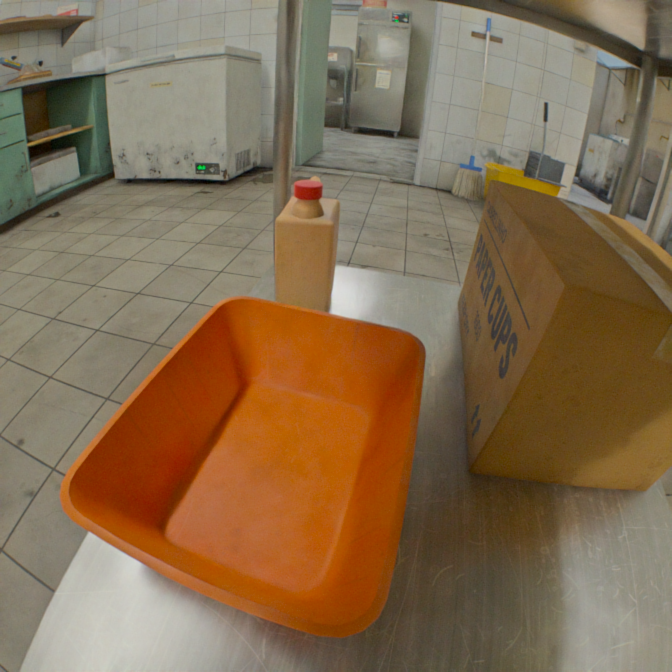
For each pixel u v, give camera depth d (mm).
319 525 339
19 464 526
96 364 776
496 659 220
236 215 1624
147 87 1712
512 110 1915
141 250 1288
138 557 201
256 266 1212
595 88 3963
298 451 412
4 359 747
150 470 325
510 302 372
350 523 322
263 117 2307
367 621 183
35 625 303
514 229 393
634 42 333
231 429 430
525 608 259
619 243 363
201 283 1103
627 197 531
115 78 1688
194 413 396
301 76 2195
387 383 444
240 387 484
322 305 584
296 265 543
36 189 1733
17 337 824
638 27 266
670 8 148
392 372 440
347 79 4987
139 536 264
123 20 1912
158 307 984
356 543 280
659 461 314
